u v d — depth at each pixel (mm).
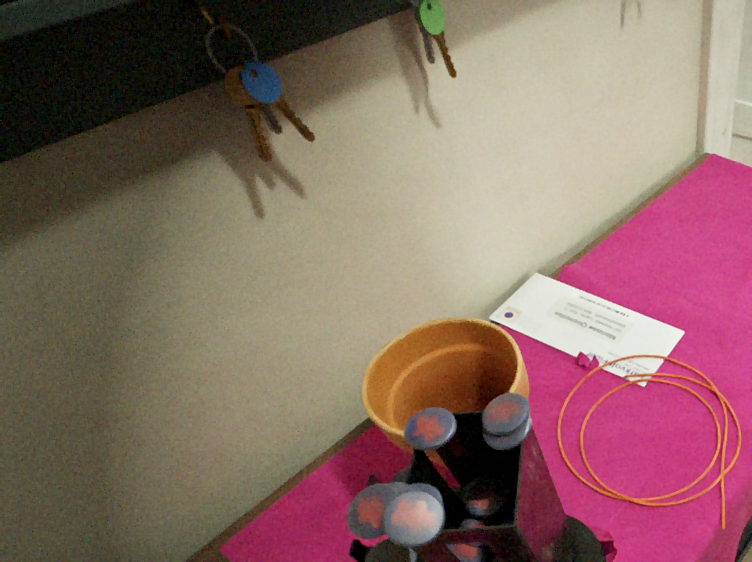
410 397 506
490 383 546
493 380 542
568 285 712
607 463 554
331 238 490
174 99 358
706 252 752
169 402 447
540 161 651
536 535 335
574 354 638
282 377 517
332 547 503
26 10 248
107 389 407
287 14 376
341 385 577
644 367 626
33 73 298
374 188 500
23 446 383
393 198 520
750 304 691
